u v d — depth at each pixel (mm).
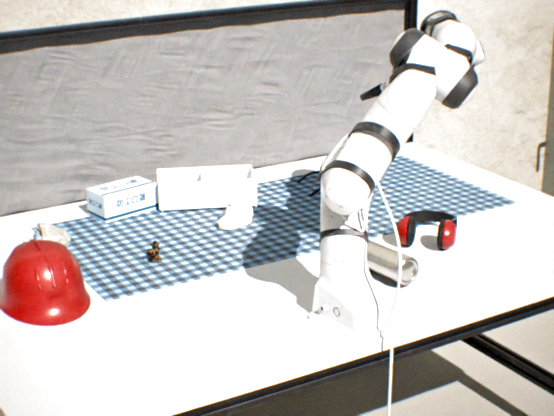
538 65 4158
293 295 2525
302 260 2735
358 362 2303
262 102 3447
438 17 2489
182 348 2263
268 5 3312
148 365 2189
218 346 2271
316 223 2996
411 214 2932
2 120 2991
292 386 2225
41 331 2340
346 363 2283
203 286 2579
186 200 3084
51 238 2821
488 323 2507
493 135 4135
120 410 2012
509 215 3053
